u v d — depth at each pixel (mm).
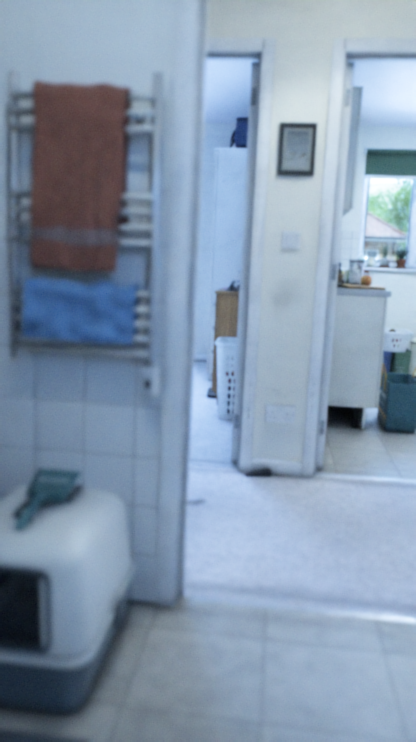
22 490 1713
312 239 2954
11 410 1885
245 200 3066
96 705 1479
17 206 1688
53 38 1692
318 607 1946
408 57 2798
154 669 1617
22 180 1766
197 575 2111
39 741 1349
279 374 3079
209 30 2857
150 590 1927
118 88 1597
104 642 1581
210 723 1437
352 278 4291
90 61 1690
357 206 6139
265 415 3087
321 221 2920
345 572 2176
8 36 1705
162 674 1599
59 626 1382
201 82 1705
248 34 2840
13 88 1645
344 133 2960
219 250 5325
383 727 1448
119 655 1668
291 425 3114
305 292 2998
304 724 1447
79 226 1654
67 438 1878
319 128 2869
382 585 2098
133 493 1883
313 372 3040
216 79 4682
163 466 1838
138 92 1604
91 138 1619
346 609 1942
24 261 1804
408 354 5991
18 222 1694
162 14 1648
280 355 3063
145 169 1719
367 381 4026
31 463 1906
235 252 5311
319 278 2964
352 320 3974
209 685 1565
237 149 5171
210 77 4638
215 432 3877
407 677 1629
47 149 1637
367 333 3976
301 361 3055
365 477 3155
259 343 3066
